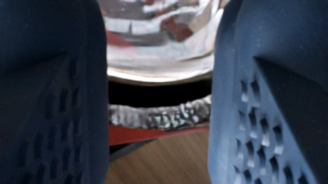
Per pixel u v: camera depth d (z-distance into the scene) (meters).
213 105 0.118
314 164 0.090
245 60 0.107
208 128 0.343
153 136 0.371
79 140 0.114
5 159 0.090
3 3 0.102
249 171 0.112
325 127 0.095
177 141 0.460
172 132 0.359
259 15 0.104
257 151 0.105
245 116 0.111
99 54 0.112
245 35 0.106
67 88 0.106
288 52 0.103
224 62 0.111
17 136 0.093
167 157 0.468
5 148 0.091
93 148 0.118
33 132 0.097
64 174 0.111
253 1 0.106
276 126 0.098
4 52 0.102
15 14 0.102
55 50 0.104
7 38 0.102
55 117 0.102
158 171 0.475
